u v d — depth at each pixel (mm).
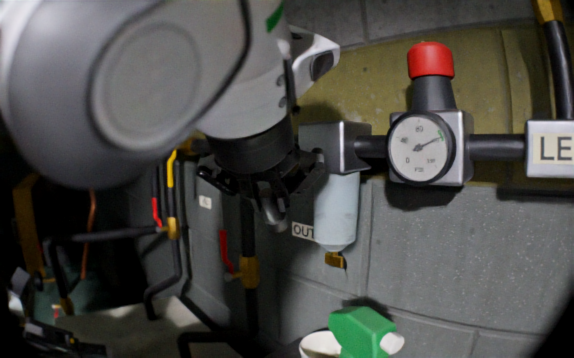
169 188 753
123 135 82
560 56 153
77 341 199
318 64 218
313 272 489
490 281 268
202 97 105
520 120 249
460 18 293
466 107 303
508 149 203
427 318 332
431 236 337
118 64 70
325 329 468
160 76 85
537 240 227
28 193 903
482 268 279
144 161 93
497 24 259
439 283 322
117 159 83
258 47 154
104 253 2757
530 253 232
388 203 387
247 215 493
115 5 61
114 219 1892
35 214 970
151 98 85
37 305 754
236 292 676
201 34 92
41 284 726
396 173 247
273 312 574
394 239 378
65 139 67
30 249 882
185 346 472
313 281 494
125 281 1879
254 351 637
